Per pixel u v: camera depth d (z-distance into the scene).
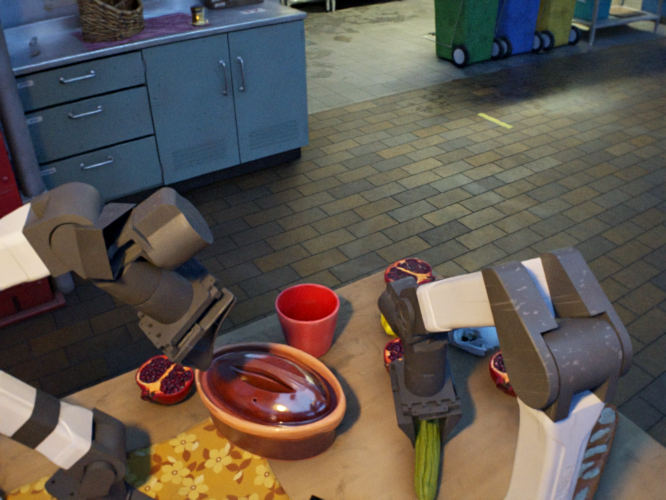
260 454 0.860
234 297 0.672
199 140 3.082
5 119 2.063
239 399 0.842
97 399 0.965
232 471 0.846
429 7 7.106
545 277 0.537
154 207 0.567
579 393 0.506
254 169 3.432
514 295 0.487
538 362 0.462
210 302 0.661
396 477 0.834
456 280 0.623
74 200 0.548
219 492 0.817
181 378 0.940
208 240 0.594
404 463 0.854
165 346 0.649
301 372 0.867
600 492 0.794
